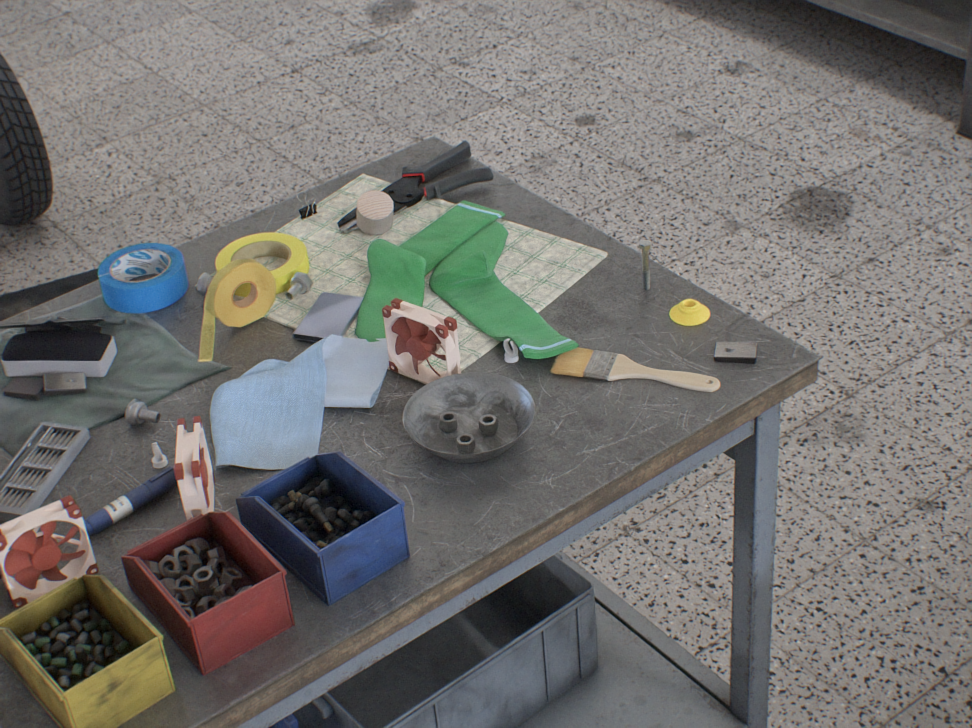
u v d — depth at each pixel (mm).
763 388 1842
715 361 1892
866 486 2939
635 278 2050
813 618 2680
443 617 1713
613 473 1741
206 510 1695
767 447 1954
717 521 2894
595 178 3940
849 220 3688
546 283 2050
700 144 4037
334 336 1962
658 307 1993
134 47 4802
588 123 4177
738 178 3884
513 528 1682
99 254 3834
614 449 1774
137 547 1641
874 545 2811
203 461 1718
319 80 4515
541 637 2207
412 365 1915
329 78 4521
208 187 4060
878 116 4082
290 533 1599
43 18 5040
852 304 3414
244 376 1893
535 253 2110
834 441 3050
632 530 2892
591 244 2125
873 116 4084
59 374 1949
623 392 1857
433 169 2292
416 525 1698
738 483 2005
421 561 1652
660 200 3829
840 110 4124
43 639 1575
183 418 1732
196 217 3941
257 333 2017
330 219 2225
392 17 4830
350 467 1675
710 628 2681
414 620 1629
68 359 1952
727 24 4601
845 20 4559
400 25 4778
